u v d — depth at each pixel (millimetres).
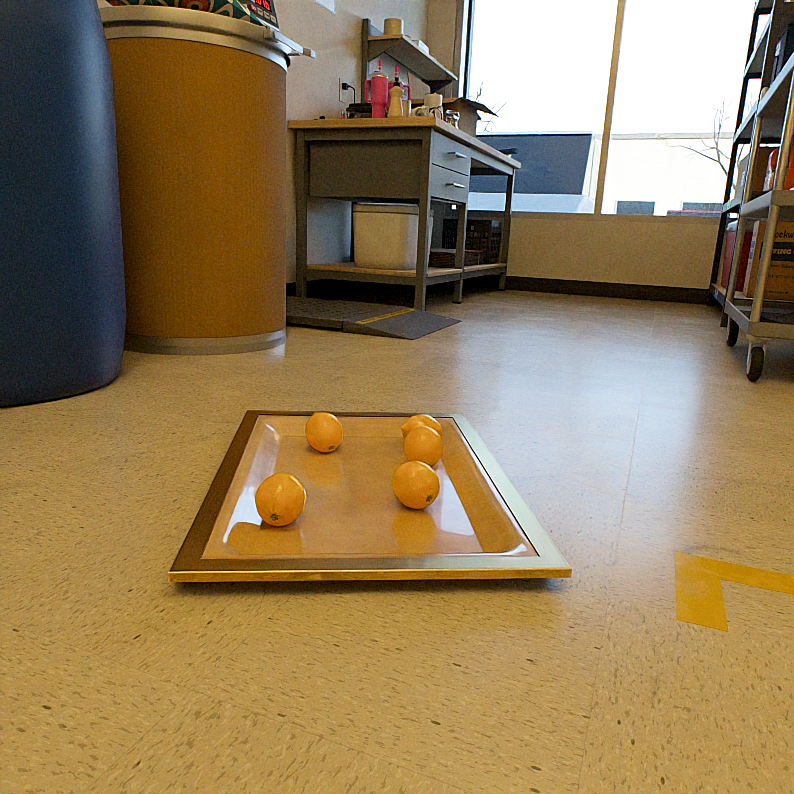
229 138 1758
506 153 3977
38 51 1166
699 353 2268
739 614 669
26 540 756
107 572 695
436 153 2897
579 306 3686
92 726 484
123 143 1727
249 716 500
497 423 1312
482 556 710
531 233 4472
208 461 1032
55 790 428
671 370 1941
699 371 1945
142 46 1652
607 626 638
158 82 1671
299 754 466
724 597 700
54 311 1271
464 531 822
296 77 3048
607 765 469
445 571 675
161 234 1765
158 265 1786
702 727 510
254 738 479
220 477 893
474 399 1496
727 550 808
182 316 1823
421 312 2842
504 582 710
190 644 583
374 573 667
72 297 1299
